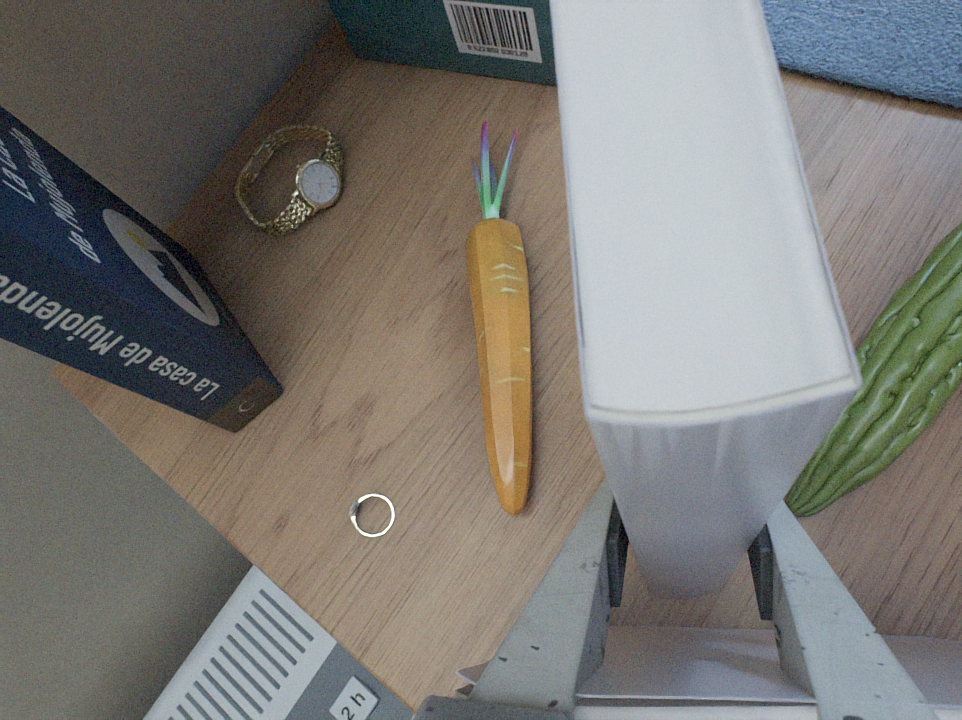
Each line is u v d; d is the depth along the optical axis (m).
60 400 0.403
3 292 0.196
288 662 0.556
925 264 0.248
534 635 0.096
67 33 0.306
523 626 0.099
